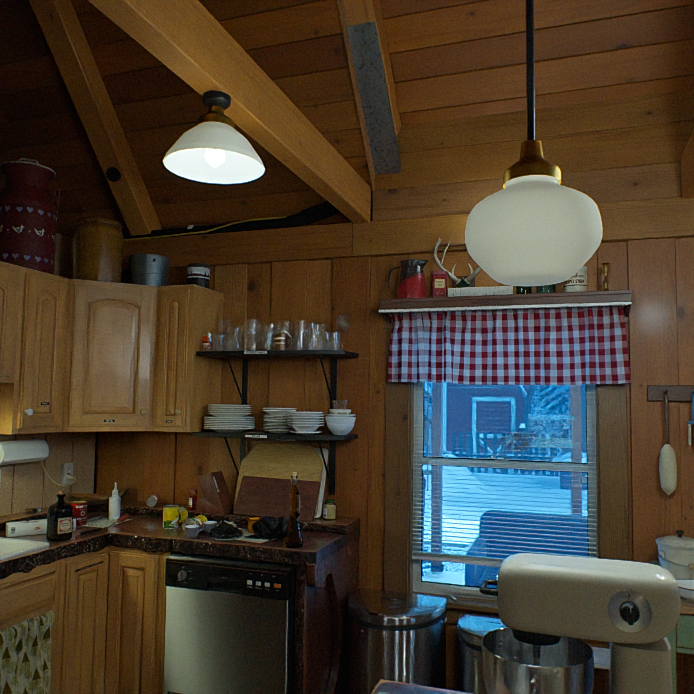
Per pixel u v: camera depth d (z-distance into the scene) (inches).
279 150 94.18
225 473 139.42
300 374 135.54
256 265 141.61
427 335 125.39
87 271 130.89
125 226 156.32
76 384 125.54
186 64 70.21
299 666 105.22
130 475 147.98
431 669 110.49
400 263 126.15
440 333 123.84
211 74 73.24
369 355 131.41
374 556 128.24
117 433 149.96
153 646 113.92
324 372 127.65
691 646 93.77
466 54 120.56
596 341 114.57
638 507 113.04
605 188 118.80
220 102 76.59
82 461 146.52
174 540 114.39
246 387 139.14
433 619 111.44
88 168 148.82
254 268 141.71
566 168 121.30
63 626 107.93
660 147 116.29
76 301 126.46
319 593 112.13
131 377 130.36
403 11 118.30
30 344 116.51
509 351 119.76
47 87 138.84
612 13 110.63
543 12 113.03
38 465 134.33
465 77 123.25
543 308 117.00
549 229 45.62
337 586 116.33
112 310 129.38
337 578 116.38
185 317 130.74
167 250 147.09
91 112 133.92
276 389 137.05
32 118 144.89
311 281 137.11
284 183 138.43
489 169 125.97
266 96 86.67
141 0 61.22
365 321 131.80
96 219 131.99
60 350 123.40
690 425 109.43
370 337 131.95
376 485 129.20
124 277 152.65
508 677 43.92
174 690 110.87
